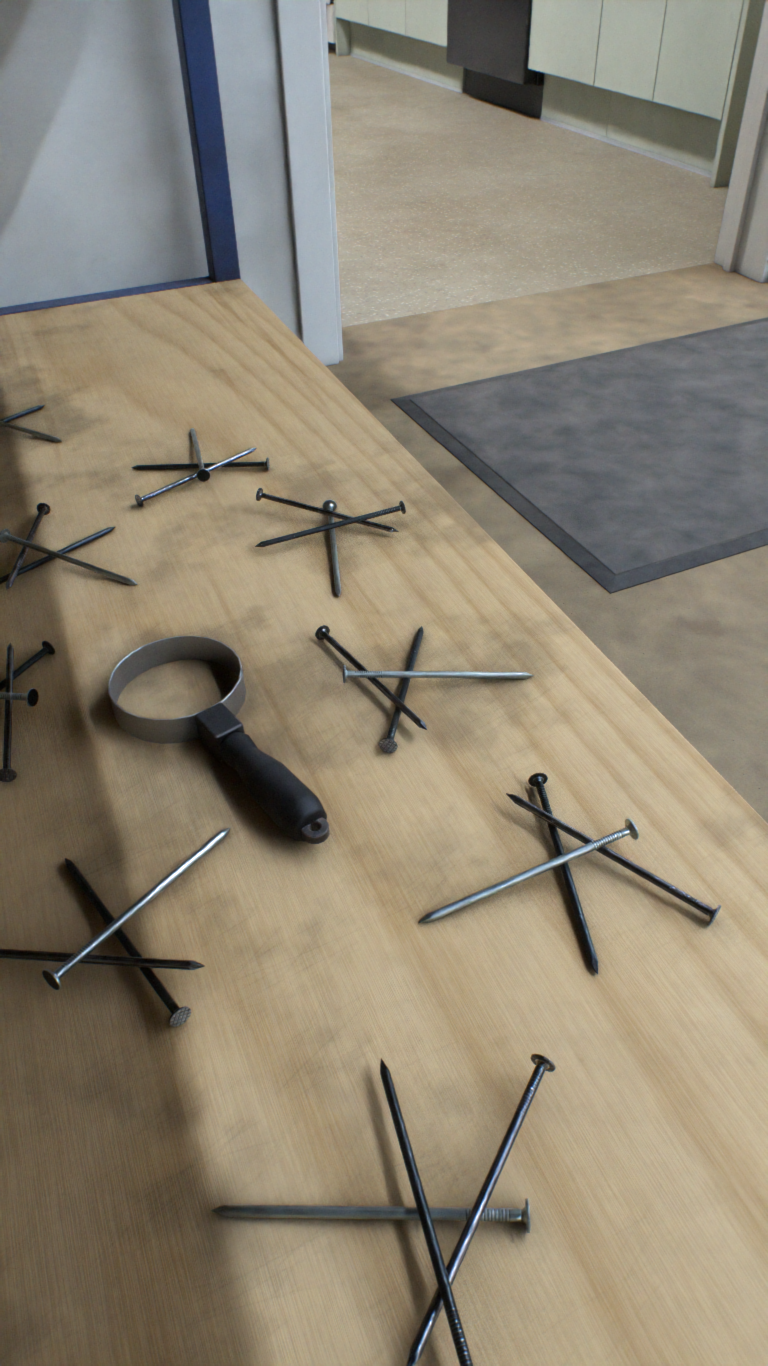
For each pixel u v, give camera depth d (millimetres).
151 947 524
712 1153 433
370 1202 420
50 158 1295
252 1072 468
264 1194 424
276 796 573
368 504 888
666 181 2524
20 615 766
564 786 609
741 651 1008
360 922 533
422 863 564
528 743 639
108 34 1237
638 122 2751
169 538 850
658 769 618
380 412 1478
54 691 692
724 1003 490
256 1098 458
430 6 3532
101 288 1419
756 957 510
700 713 936
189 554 829
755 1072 462
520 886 549
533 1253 403
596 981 501
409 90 3686
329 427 1014
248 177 1406
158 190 1370
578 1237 408
